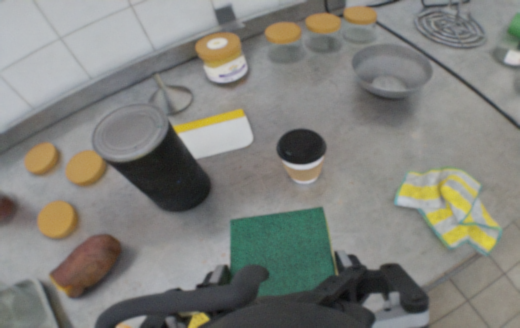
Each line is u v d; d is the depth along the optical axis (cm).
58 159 67.4
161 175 46.3
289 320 11.5
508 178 53.4
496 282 116.2
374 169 57.8
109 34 64.3
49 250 56.3
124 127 43.4
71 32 59.3
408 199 52.6
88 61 67.2
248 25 76.8
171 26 70.1
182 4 66.4
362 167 58.3
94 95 73.2
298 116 65.5
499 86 64.4
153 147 41.3
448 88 65.4
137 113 44.4
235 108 68.4
